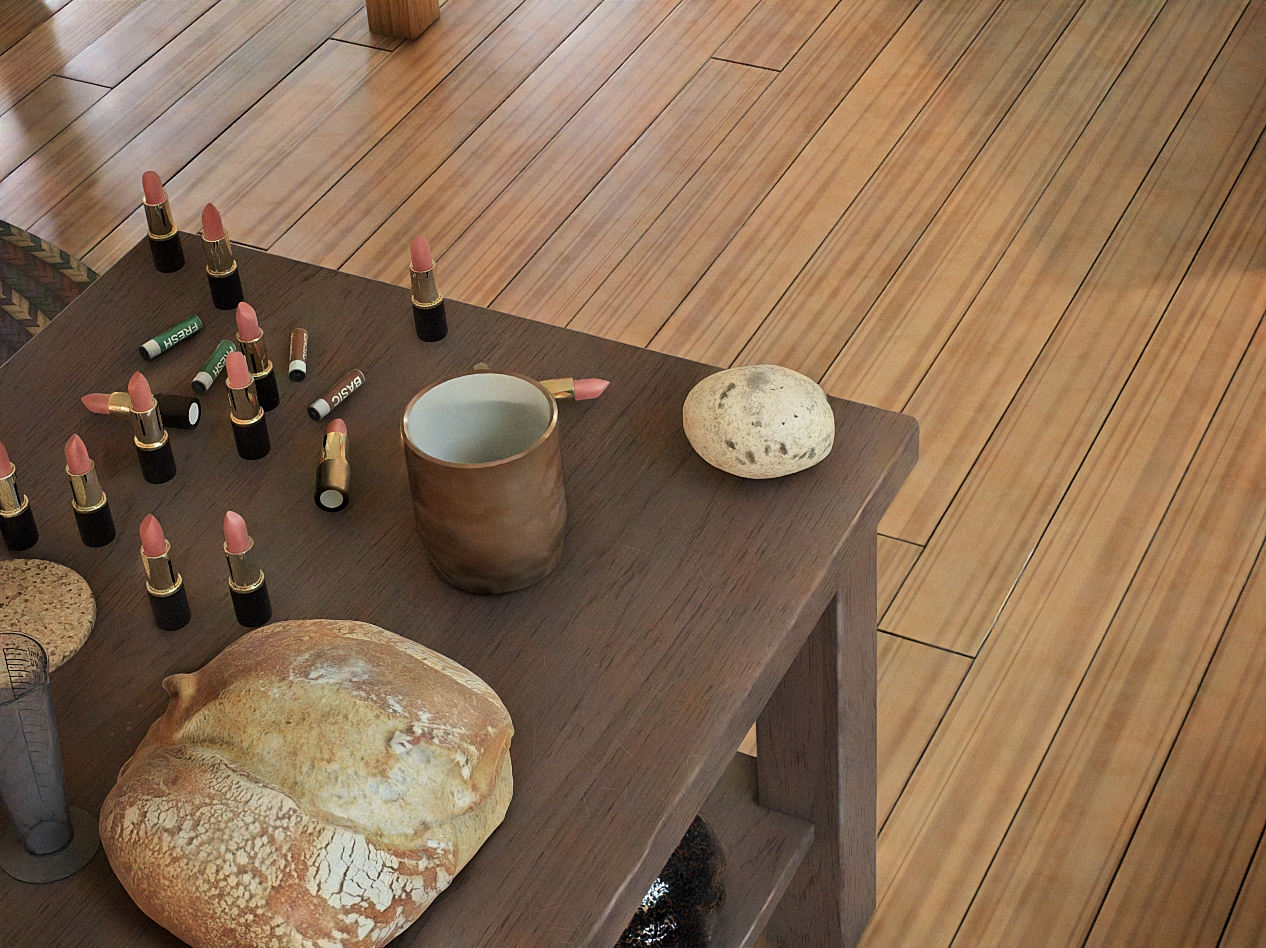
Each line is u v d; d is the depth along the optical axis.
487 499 1.260
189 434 1.436
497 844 1.174
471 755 1.128
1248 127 2.407
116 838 1.118
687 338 2.195
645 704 1.240
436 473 1.256
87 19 2.729
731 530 1.340
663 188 2.388
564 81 2.558
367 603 1.312
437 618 1.300
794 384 1.344
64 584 1.330
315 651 1.146
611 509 1.360
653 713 1.235
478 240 2.337
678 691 1.246
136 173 2.469
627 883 1.152
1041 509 1.985
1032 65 2.524
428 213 2.380
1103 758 1.770
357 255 2.331
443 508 1.271
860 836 1.588
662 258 2.294
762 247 2.298
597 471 1.386
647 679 1.254
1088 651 1.856
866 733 1.539
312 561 1.342
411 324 1.507
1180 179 2.344
